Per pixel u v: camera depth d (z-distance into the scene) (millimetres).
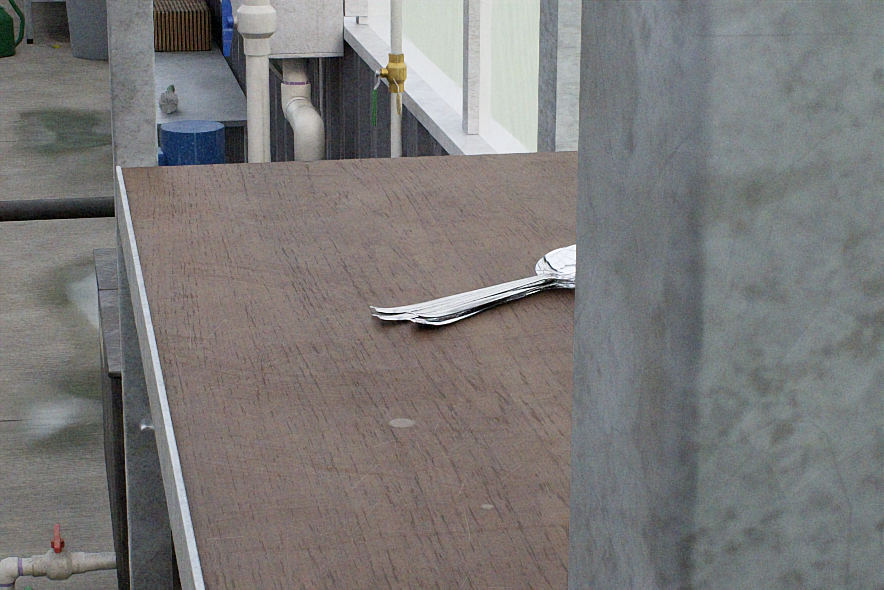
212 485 986
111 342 3882
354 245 1413
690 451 178
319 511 955
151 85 1631
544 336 1216
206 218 1484
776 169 172
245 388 1123
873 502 183
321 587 875
